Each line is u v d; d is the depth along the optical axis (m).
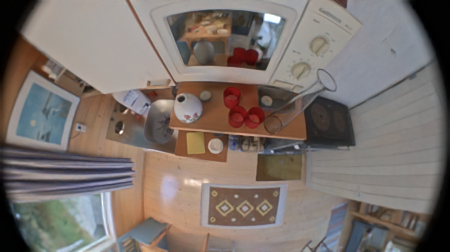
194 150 0.770
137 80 0.350
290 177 1.530
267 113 0.345
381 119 0.357
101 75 0.271
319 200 1.372
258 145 1.321
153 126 0.974
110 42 0.152
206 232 1.332
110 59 0.210
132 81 0.352
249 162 1.619
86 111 0.568
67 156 0.351
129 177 1.087
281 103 0.350
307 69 0.203
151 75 0.330
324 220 1.233
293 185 1.494
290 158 1.608
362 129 0.583
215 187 1.532
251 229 1.332
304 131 0.328
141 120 0.859
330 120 0.669
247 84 0.374
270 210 1.404
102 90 0.383
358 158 0.605
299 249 1.106
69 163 0.343
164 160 1.643
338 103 0.710
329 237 1.070
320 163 1.217
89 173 0.529
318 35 0.123
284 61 0.224
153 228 1.095
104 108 0.794
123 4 0.077
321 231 1.165
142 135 0.823
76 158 0.444
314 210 1.329
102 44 0.146
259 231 1.313
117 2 0.066
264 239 1.260
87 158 0.572
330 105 0.704
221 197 1.491
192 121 0.298
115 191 0.906
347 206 1.226
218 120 0.342
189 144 0.780
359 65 0.299
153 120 0.969
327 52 0.150
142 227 1.016
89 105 0.593
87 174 0.503
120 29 0.130
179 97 0.251
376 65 0.209
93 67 0.213
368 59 0.223
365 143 0.538
